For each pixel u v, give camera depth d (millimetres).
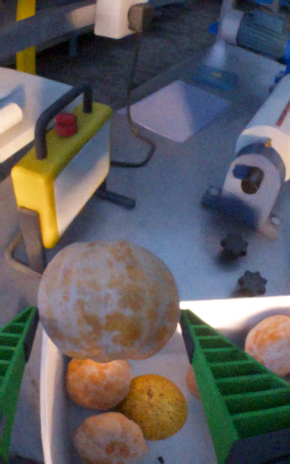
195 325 160
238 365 130
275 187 477
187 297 456
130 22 503
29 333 147
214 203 556
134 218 537
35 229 376
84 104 405
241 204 528
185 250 506
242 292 448
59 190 367
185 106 773
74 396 322
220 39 1122
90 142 400
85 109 409
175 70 923
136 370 385
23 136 627
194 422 349
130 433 283
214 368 129
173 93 810
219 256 505
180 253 502
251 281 449
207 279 477
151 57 3132
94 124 402
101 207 545
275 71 1025
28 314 168
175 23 4117
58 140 373
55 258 166
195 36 3782
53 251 484
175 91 818
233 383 119
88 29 3048
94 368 321
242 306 345
